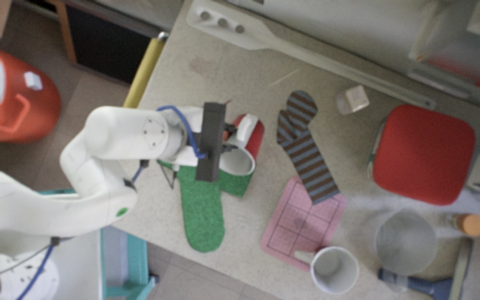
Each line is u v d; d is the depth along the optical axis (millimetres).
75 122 1897
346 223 1023
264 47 1028
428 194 920
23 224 630
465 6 551
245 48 1032
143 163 756
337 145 1029
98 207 655
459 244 1020
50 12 1774
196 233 1017
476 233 933
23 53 1908
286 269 1020
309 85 1033
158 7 1273
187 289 1873
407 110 926
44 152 1894
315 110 1024
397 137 924
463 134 924
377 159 923
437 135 924
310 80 1034
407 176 922
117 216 693
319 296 1018
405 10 752
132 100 1122
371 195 1025
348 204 1024
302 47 1029
